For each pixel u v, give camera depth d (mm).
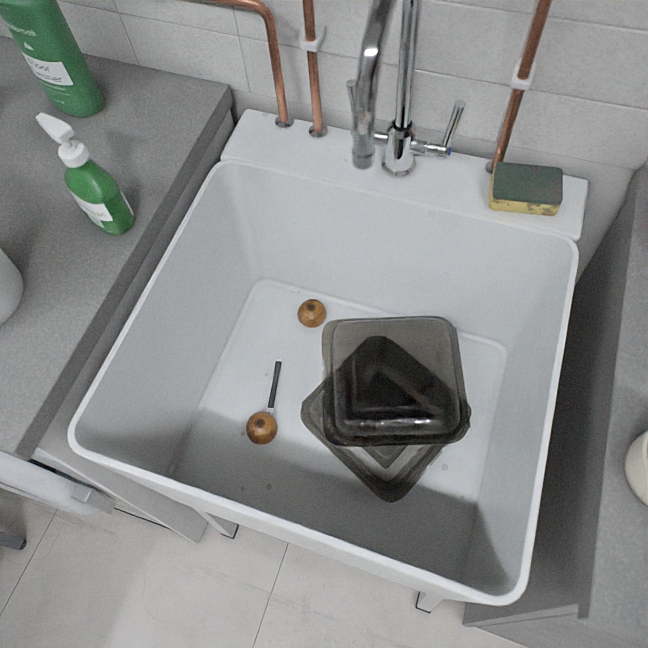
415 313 1104
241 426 1040
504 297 976
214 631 1380
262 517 665
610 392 679
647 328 707
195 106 933
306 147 933
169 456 998
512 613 907
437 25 758
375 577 1415
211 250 970
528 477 700
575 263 802
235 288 1098
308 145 935
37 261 804
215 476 1001
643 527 602
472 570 850
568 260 823
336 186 893
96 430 777
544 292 907
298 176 905
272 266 1138
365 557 639
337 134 942
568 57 737
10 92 970
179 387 974
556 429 934
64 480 1030
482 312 1030
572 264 802
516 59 761
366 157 620
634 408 661
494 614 1033
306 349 1106
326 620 1377
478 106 841
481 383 1054
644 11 664
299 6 802
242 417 1048
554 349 755
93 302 768
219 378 1087
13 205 854
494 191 829
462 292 1003
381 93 878
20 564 1476
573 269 798
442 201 866
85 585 1444
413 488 973
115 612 1412
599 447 666
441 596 831
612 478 626
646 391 669
